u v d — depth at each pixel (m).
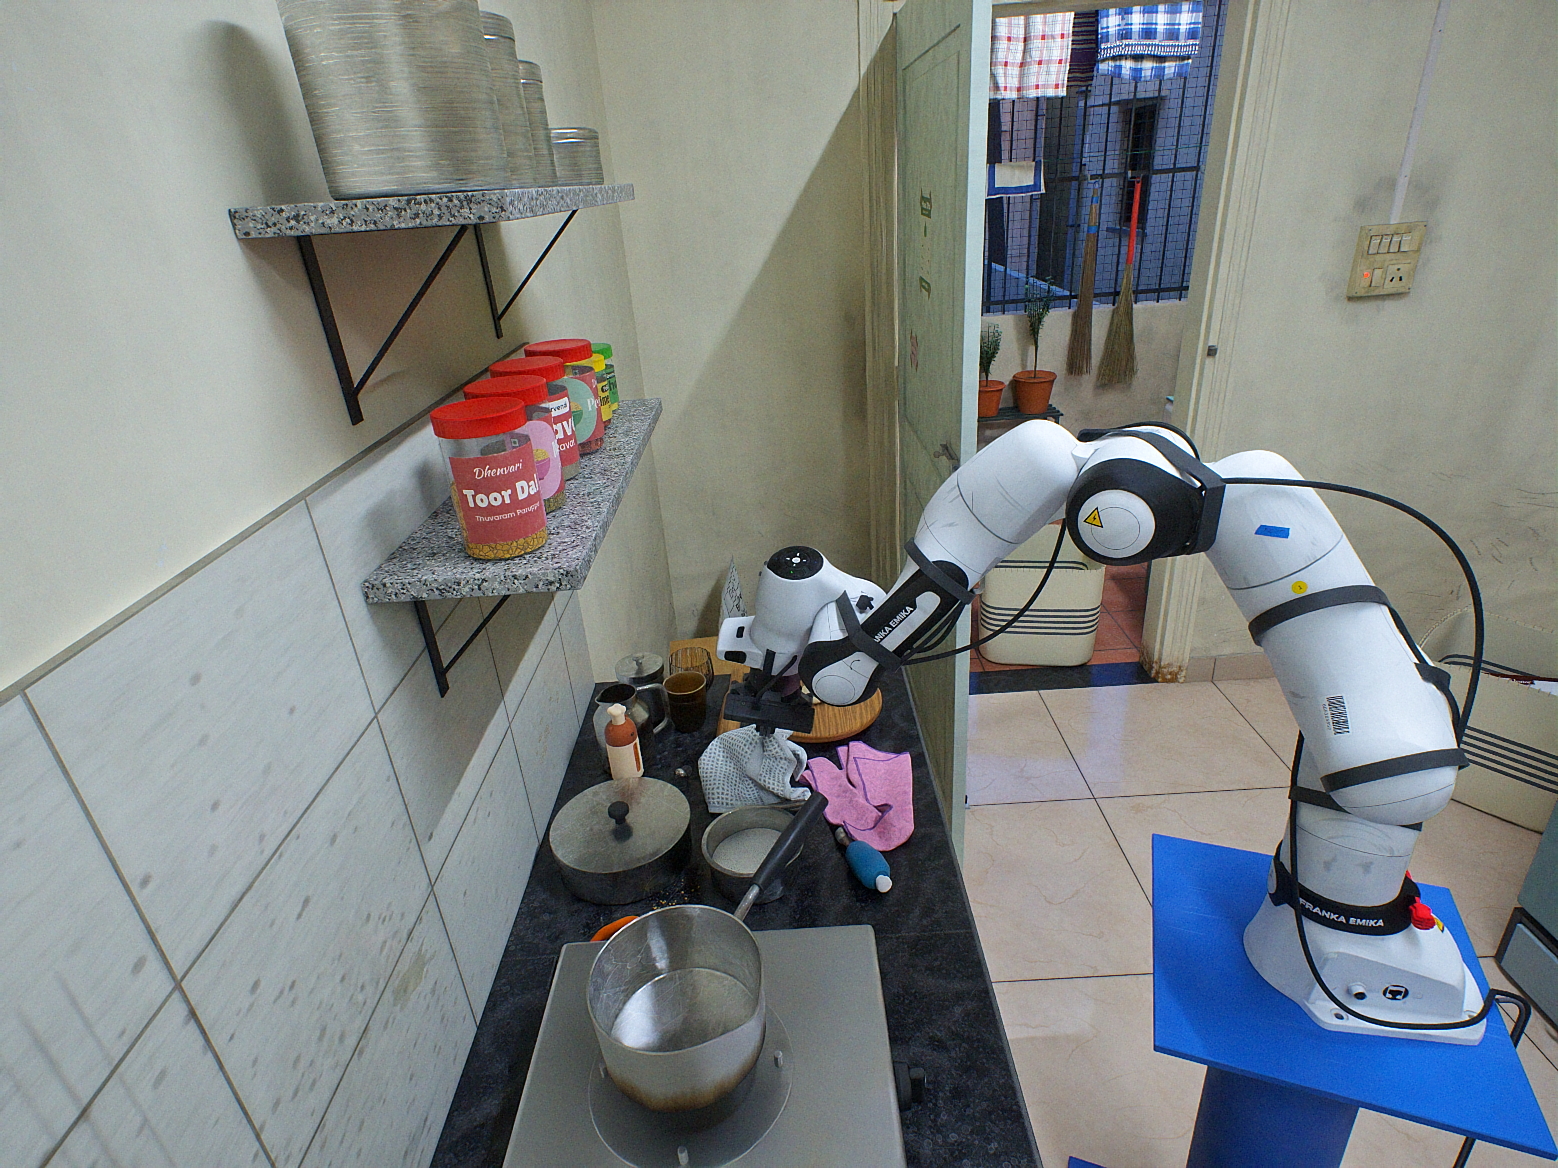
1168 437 0.866
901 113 2.188
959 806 2.113
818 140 2.297
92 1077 0.481
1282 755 2.655
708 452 2.665
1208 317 2.532
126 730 0.519
